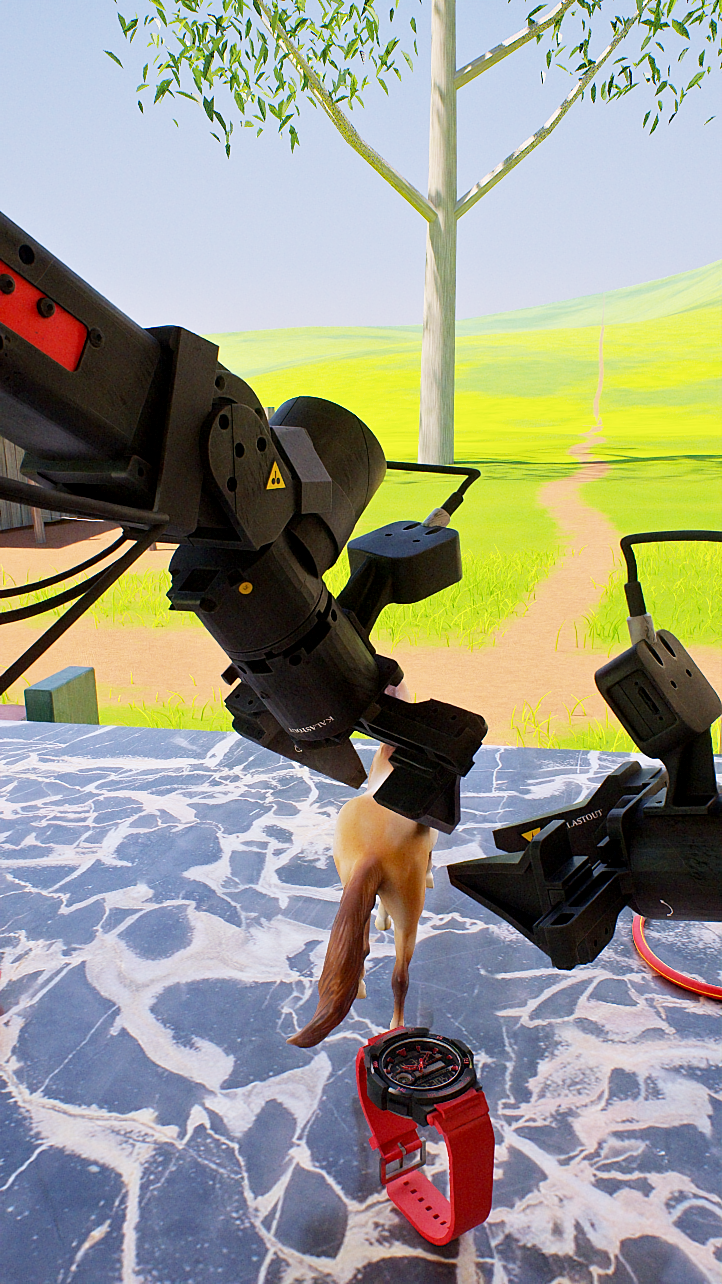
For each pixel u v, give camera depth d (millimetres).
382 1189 475
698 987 622
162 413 368
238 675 569
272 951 682
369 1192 474
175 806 930
